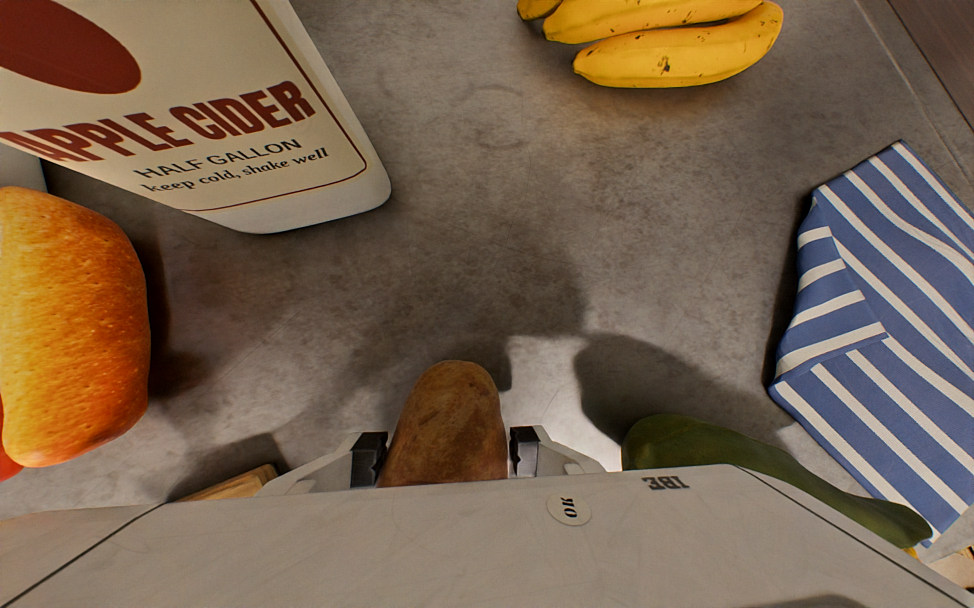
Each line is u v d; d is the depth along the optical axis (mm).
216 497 118
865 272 186
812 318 170
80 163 81
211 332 143
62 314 106
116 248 125
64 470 128
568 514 64
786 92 206
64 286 109
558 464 101
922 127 214
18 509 124
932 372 176
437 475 93
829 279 178
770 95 204
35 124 67
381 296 154
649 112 191
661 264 174
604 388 158
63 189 147
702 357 167
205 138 84
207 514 60
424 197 166
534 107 183
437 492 70
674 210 181
